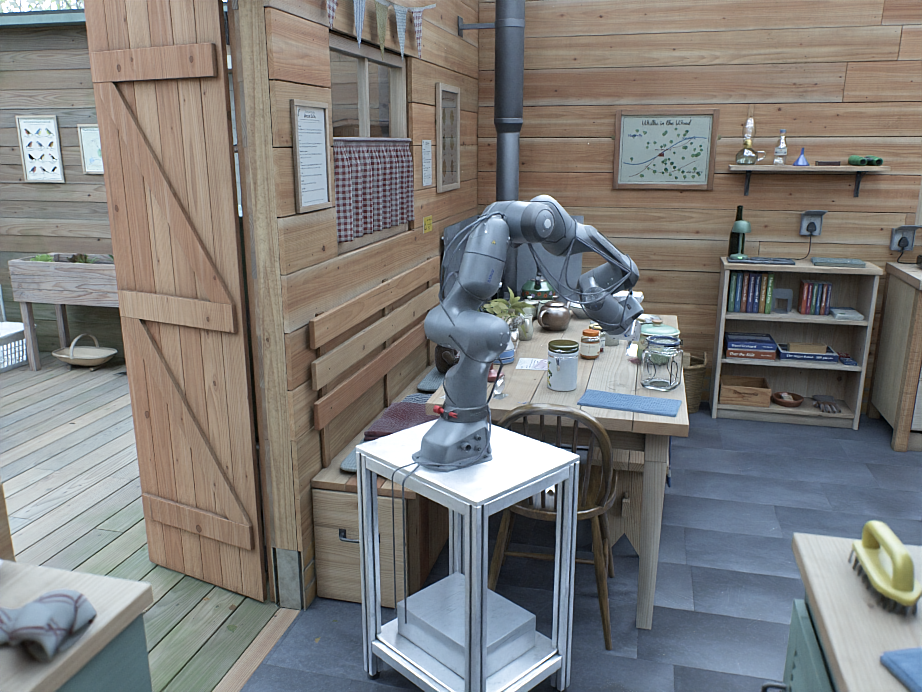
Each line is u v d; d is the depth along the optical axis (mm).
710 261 4483
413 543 2594
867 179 4175
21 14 5016
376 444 2106
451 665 2082
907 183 4133
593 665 2333
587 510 2362
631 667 2324
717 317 4485
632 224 4539
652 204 4484
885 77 4032
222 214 2314
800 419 4317
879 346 4309
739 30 4149
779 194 4302
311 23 2364
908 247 4167
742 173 4338
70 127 5305
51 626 972
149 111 2358
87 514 3288
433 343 3968
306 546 2574
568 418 2306
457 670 2066
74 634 1021
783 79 4153
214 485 2592
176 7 2214
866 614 1075
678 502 3390
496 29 3988
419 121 3497
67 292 5081
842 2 3995
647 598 2478
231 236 2317
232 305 2362
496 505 1827
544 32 4391
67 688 1007
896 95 4040
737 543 3043
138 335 2599
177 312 2480
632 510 2893
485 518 1804
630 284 2231
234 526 2588
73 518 3257
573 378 2515
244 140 2232
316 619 2560
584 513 2357
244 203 2301
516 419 2239
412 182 3423
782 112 4193
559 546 2091
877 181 4166
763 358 4272
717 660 2356
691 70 4253
